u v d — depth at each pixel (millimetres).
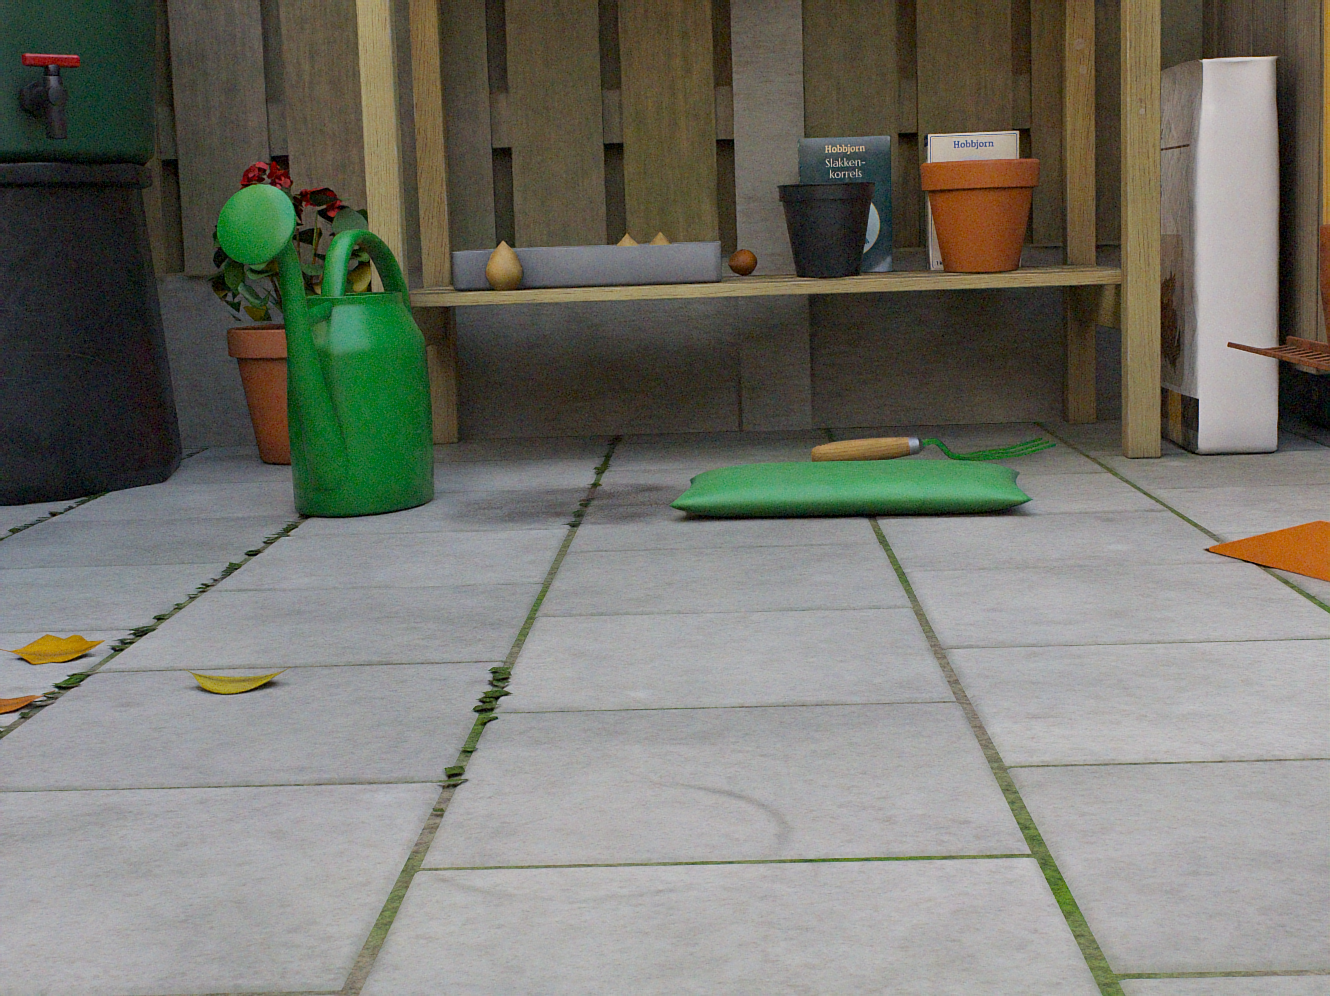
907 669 1317
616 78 2863
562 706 1249
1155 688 1240
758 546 1841
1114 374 2861
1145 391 2363
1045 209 2813
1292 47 2350
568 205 2833
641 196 2827
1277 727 1138
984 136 2662
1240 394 2369
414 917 871
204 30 2814
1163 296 2529
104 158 2384
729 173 2876
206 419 2910
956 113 2798
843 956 808
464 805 1039
